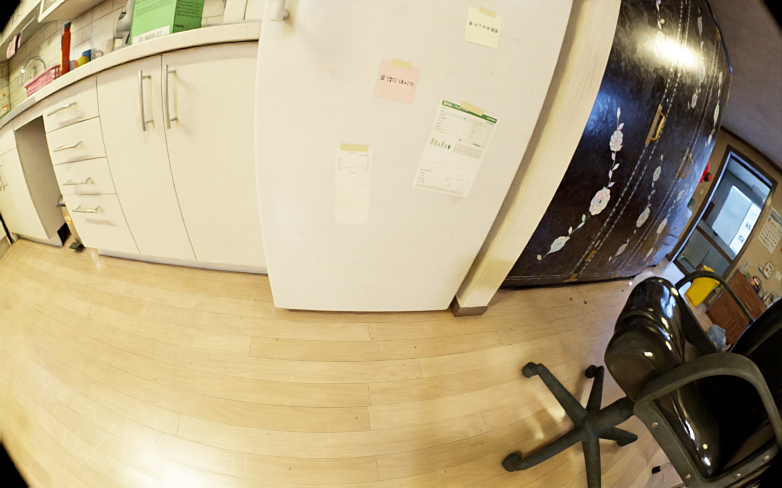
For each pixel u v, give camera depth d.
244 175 0.594
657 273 1.766
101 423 0.231
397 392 0.656
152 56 0.316
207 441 0.386
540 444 0.533
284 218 0.554
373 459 0.480
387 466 0.469
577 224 0.862
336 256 0.652
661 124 0.551
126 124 0.391
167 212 0.597
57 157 0.302
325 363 0.686
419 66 0.394
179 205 0.599
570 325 0.992
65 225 0.647
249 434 0.449
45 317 0.285
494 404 0.656
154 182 0.526
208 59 0.383
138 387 0.396
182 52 0.346
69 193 0.402
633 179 0.758
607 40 0.343
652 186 0.808
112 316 0.508
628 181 0.760
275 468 0.398
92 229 0.528
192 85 0.408
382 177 0.532
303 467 0.422
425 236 0.657
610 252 1.068
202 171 0.555
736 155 0.953
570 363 0.810
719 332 0.840
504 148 0.527
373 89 0.412
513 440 0.551
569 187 0.733
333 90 0.401
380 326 0.841
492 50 0.381
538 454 0.444
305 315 0.808
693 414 0.136
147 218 0.587
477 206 0.622
